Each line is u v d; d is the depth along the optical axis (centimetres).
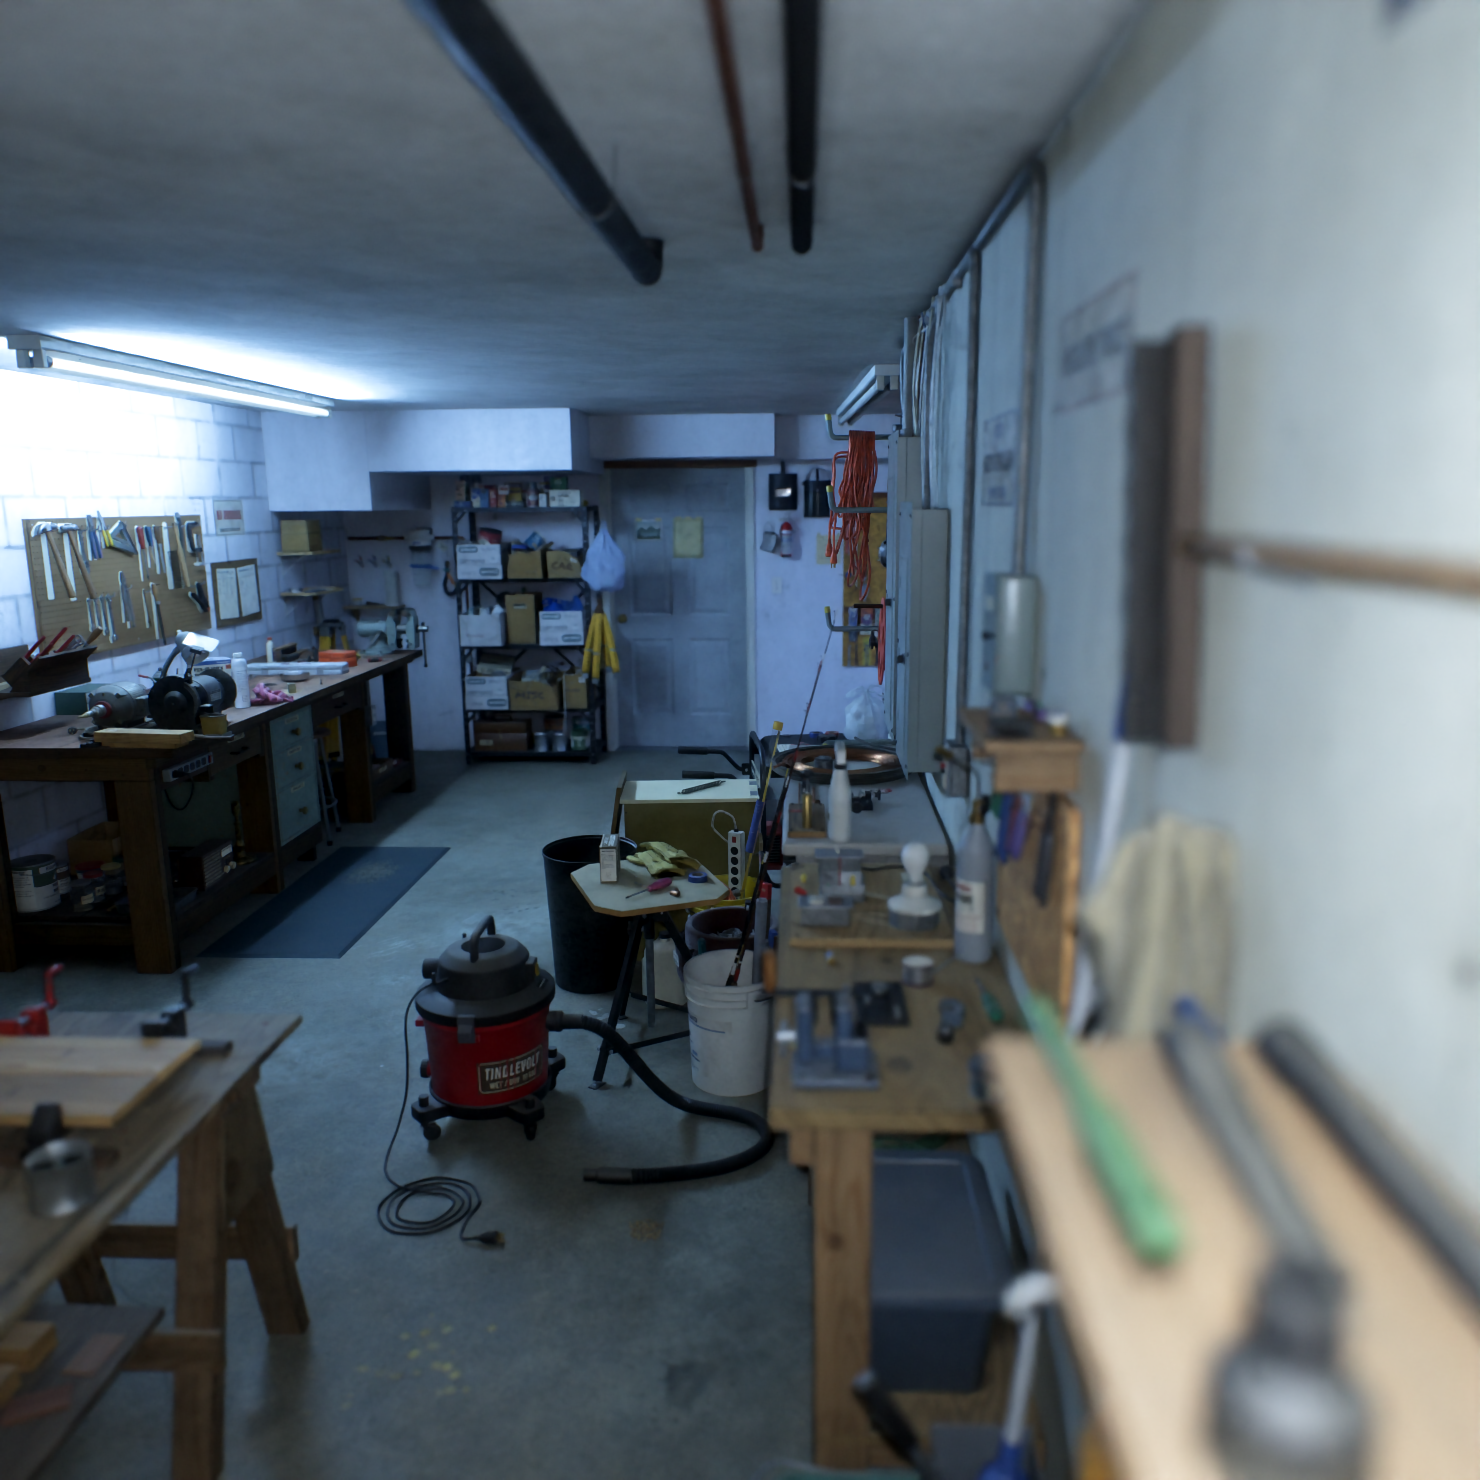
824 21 136.3
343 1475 217.7
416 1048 388.2
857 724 496.0
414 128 173.9
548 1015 338.2
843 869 273.2
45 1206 174.4
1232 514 105.4
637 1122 340.6
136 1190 183.0
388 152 185.6
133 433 564.8
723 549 828.1
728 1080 353.5
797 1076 178.8
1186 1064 79.0
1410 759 74.7
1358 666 81.6
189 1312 217.0
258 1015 243.2
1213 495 110.3
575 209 222.8
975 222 236.1
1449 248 70.2
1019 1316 207.9
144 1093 199.3
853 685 833.9
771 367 489.8
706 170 197.3
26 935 455.3
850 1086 177.3
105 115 166.9
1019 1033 196.0
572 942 425.1
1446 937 70.5
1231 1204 67.9
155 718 450.2
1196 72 115.0
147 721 471.1
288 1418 231.4
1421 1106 73.3
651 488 821.9
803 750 396.1
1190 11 116.8
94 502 533.6
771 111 167.7
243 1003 424.4
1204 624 112.7
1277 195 95.5
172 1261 279.8
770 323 368.2
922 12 134.1
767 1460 220.2
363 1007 420.2
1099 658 152.3
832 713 838.6
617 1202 301.8
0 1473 182.2
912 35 140.7
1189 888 105.2
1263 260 98.4
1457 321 69.3
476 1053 323.1
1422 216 73.2
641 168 195.8
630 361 464.5
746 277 292.1
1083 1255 63.5
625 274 286.8
